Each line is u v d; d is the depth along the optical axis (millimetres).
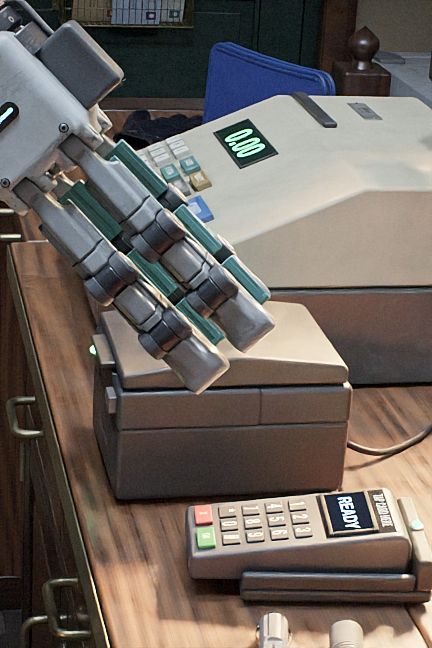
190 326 697
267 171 1545
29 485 1869
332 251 1445
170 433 1239
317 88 1952
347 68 2518
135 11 3675
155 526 1229
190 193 1558
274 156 1575
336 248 1445
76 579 1385
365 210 1436
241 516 1171
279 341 1273
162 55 3833
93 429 1383
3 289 2546
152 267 755
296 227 1429
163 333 691
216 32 3838
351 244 1447
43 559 1751
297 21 3862
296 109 1683
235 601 1133
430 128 1644
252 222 1445
